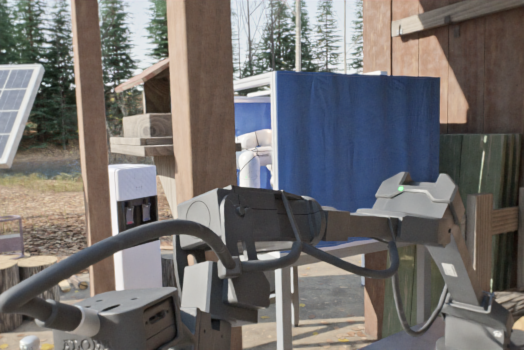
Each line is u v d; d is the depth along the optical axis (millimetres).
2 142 1879
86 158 1849
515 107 1879
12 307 165
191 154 816
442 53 2164
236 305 306
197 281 309
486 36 1965
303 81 1539
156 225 209
